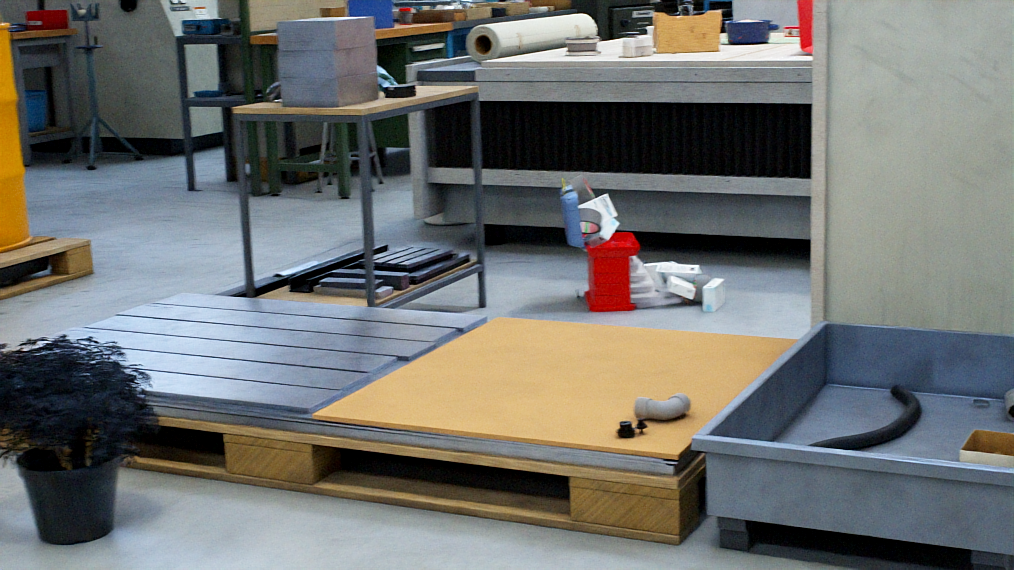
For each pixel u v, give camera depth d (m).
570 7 10.512
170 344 4.125
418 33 8.458
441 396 3.548
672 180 5.899
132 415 3.194
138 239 6.937
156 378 3.783
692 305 5.243
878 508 2.892
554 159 6.161
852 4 4.047
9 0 10.392
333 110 4.531
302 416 3.469
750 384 3.363
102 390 3.138
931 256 4.090
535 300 5.405
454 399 3.520
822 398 3.810
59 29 9.938
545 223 6.309
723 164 5.854
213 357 3.982
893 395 3.788
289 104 4.622
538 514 3.250
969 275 4.057
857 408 3.716
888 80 4.046
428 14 8.806
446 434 3.305
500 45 6.477
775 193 5.730
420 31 8.477
